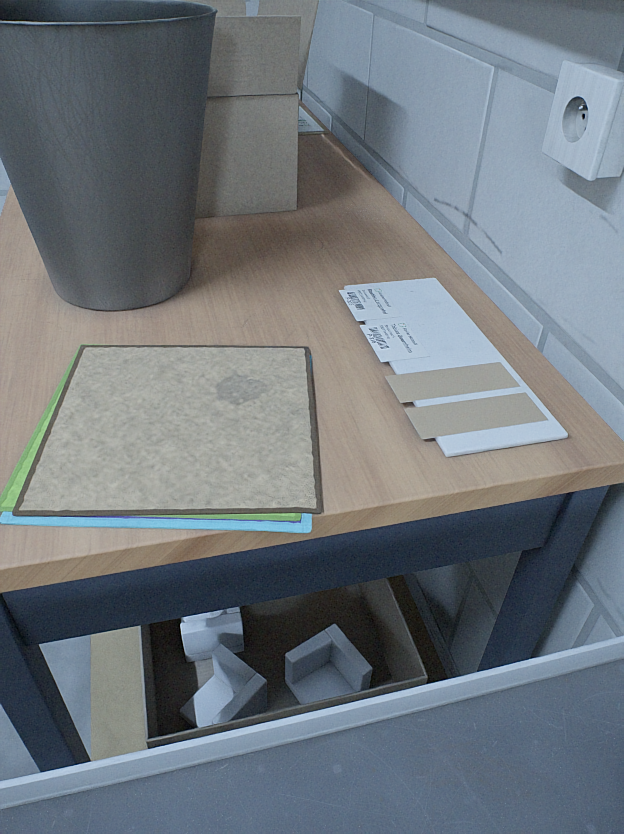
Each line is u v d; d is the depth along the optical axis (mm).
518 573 731
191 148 681
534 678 421
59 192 653
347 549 583
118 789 359
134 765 359
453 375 662
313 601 1200
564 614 768
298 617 1172
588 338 658
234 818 350
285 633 1146
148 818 348
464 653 1081
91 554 479
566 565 686
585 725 397
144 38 574
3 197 1584
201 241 907
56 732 640
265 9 1052
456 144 871
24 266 832
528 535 645
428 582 1205
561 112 590
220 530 500
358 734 389
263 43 834
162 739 844
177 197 699
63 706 667
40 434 574
